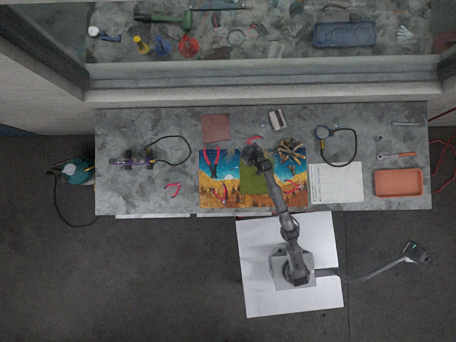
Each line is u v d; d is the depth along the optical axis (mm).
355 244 2890
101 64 1930
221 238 2914
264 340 2868
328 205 2018
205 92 1911
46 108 2049
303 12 2075
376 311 2861
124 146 2057
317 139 2037
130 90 1920
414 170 2004
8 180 2972
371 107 2040
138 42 1948
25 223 2952
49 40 1474
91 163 2704
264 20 2077
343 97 1931
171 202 2036
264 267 2097
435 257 2873
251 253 2102
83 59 3010
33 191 2964
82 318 2905
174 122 2058
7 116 2239
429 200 2008
